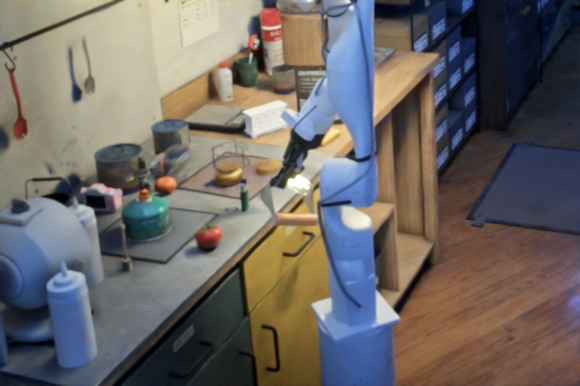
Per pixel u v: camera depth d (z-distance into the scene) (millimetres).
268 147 2623
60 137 2361
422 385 2894
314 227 2481
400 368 2977
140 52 2651
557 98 5204
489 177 4276
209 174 2460
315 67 2736
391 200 3130
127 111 2611
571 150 4522
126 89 2601
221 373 2070
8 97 2187
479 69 4733
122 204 2316
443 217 3925
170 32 2803
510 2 4672
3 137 2179
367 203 1752
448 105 4541
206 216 2236
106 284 1965
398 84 3084
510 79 4763
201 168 2496
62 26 2345
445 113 4255
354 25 1715
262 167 2454
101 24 2485
